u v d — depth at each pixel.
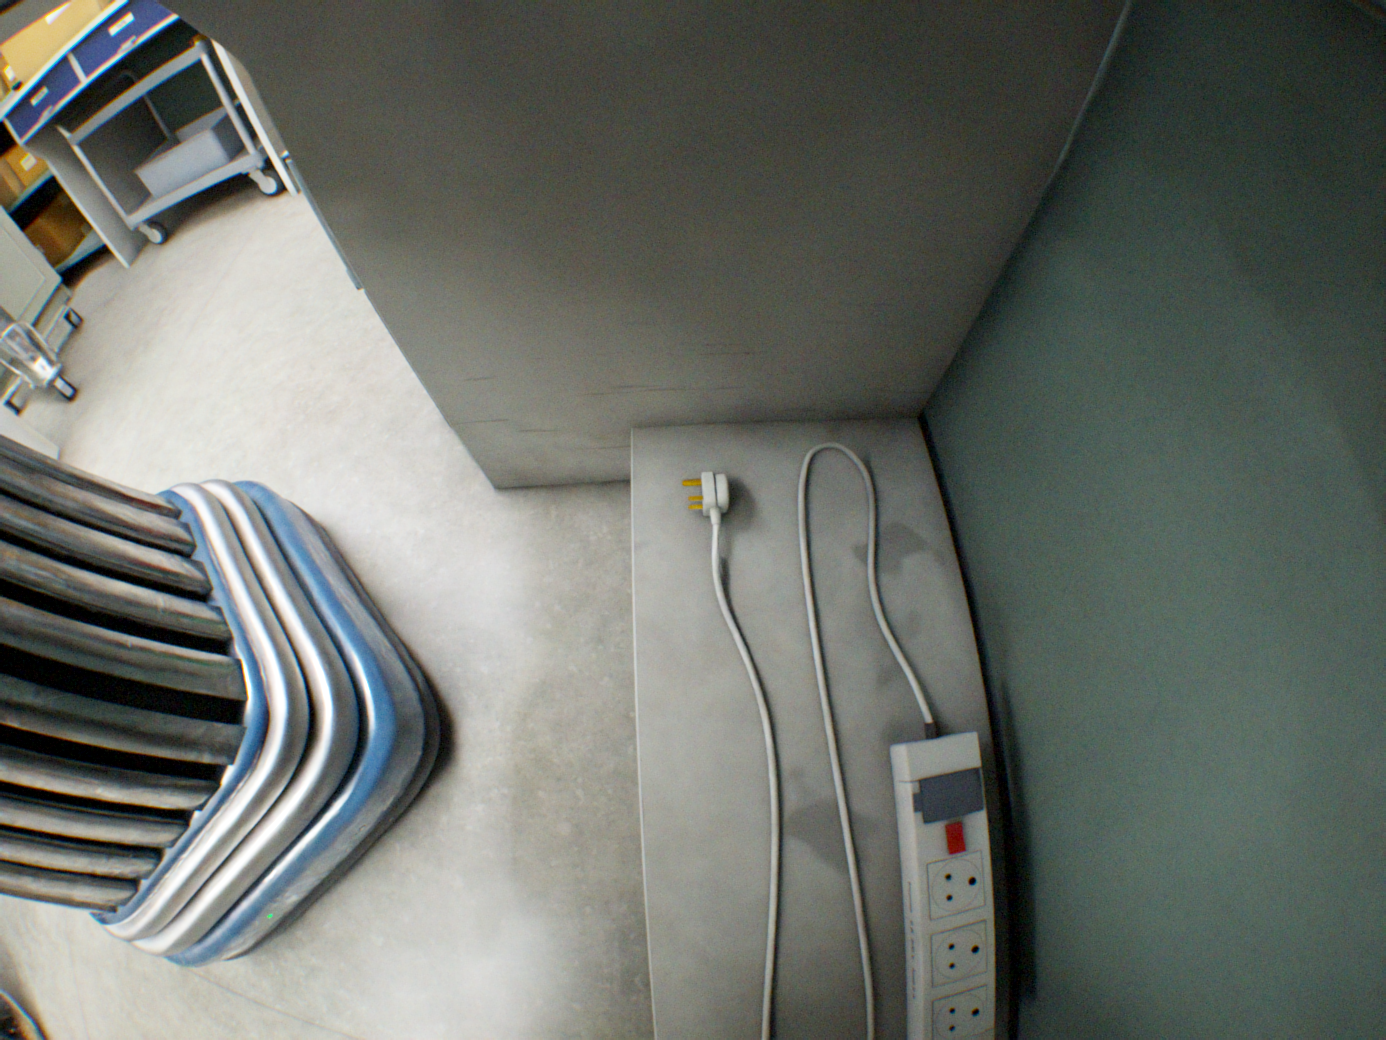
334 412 0.734
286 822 0.328
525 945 0.435
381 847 0.473
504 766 0.522
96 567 0.248
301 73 0.188
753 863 0.382
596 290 0.388
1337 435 0.122
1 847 0.109
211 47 0.642
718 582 0.479
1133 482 0.273
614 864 0.479
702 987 0.333
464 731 0.538
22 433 0.605
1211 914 0.155
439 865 0.470
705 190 0.312
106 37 0.408
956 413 0.511
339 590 0.493
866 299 0.407
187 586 0.336
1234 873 0.150
